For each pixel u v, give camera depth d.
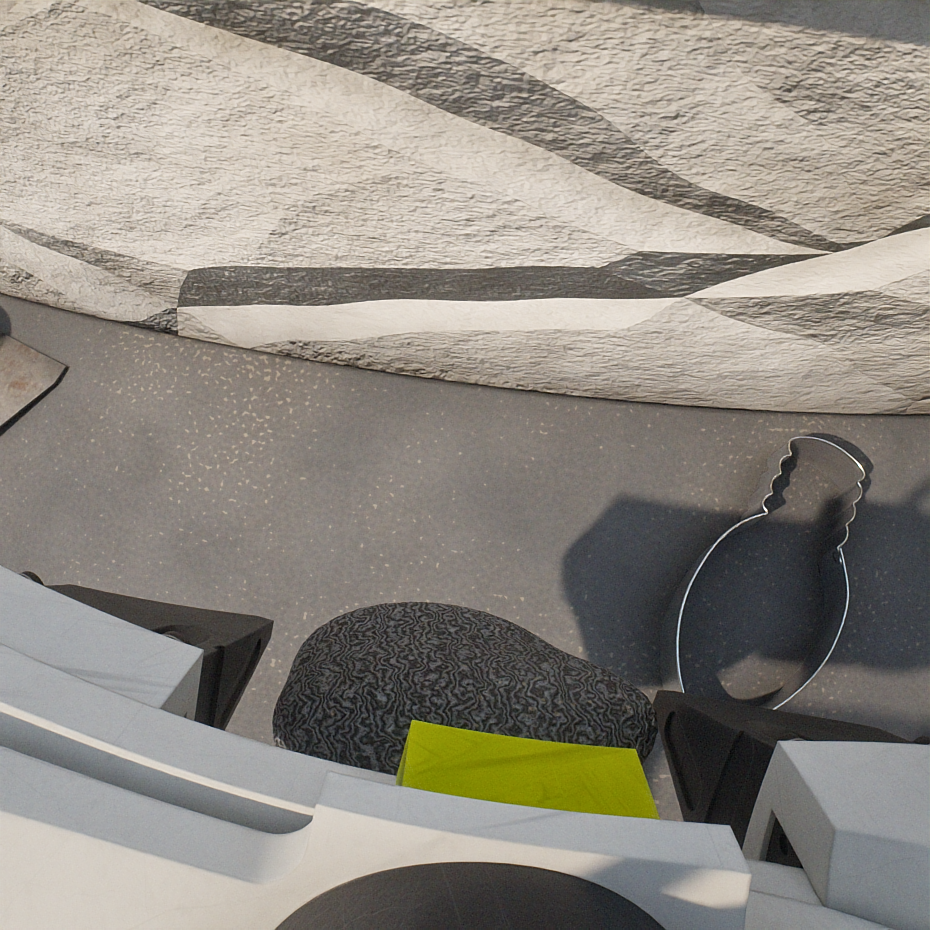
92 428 0.283
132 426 0.286
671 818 0.186
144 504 0.262
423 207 0.241
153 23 0.199
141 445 0.280
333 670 0.136
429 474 0.281
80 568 0.240
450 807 0.057
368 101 0.210
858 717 0.206
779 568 0.252
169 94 0.219
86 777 0.058
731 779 0.098
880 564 0.249
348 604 0.243
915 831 0.072
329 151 0.228
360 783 0.058
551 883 0.051
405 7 0.185
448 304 0.282
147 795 0.062
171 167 0.245
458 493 0.276
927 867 0.069
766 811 0.084
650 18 0.178
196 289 0.304
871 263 0.235
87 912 0.051
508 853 0.053
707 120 0.199
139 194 0.259
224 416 0.293
